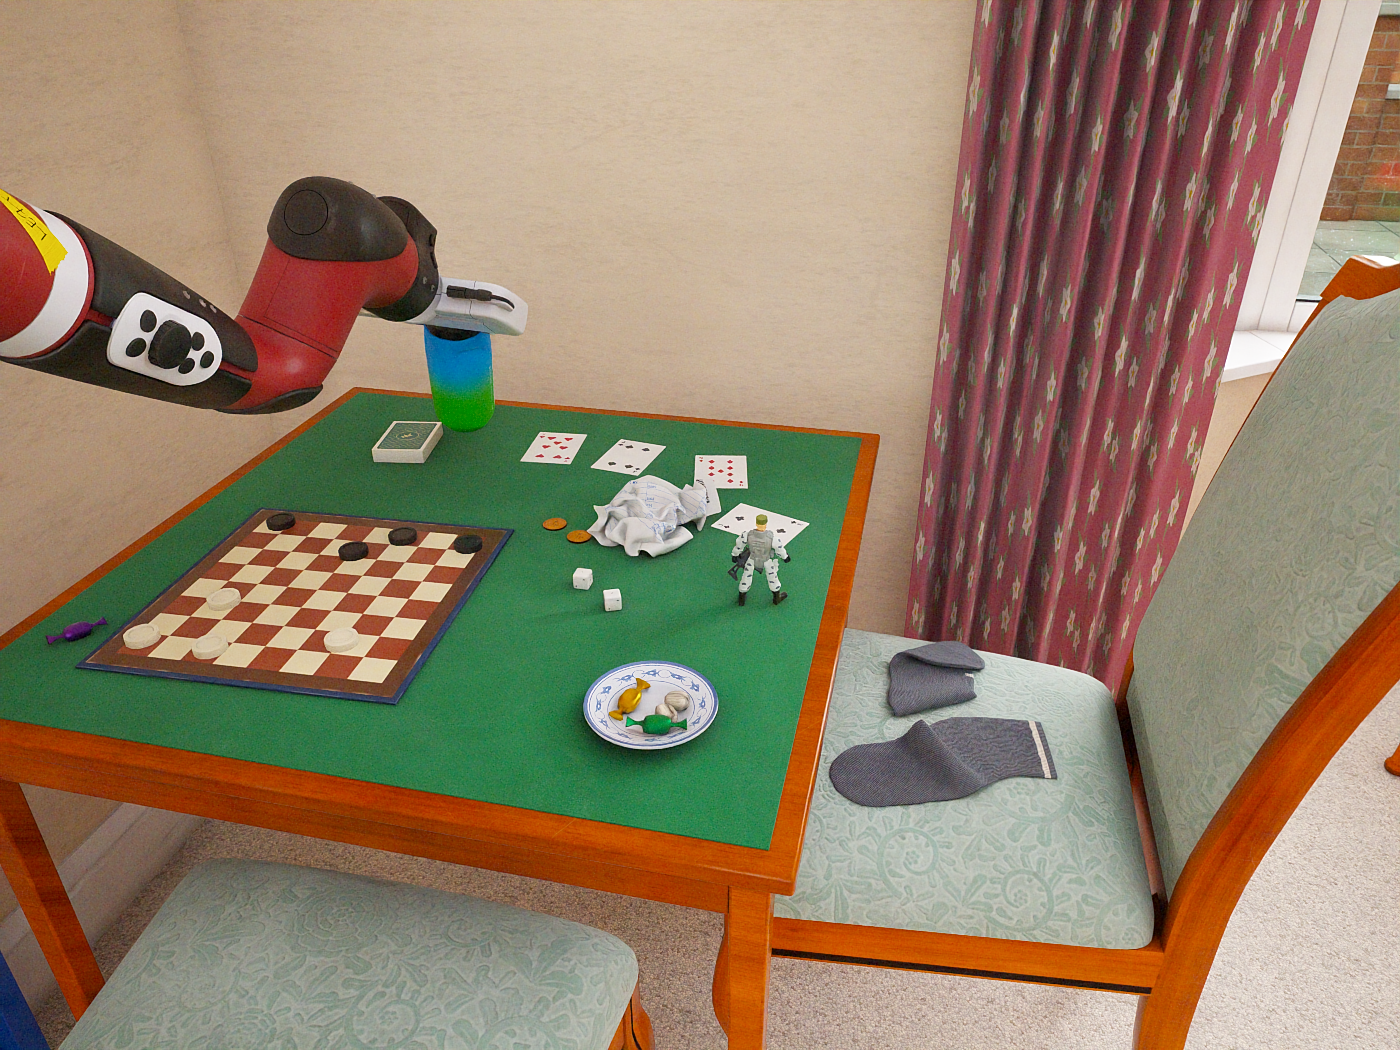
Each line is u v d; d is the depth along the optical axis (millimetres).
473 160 1472
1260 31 1109
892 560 1634
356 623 955
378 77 1445
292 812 817
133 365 652
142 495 1499
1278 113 1147
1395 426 785
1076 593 1502
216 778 784
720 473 1234
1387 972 1437
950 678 1178
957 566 1493
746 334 1507
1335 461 845
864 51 1291
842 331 1472
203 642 917
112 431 1430
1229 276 1239
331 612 970
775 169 1385
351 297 855
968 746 1083
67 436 1355
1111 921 956
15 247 537
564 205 1474
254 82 1489
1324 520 829
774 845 723
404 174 1505
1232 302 1253
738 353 1524
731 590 1010
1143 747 1134
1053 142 1241
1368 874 1589
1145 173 1213
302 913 907
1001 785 1039
